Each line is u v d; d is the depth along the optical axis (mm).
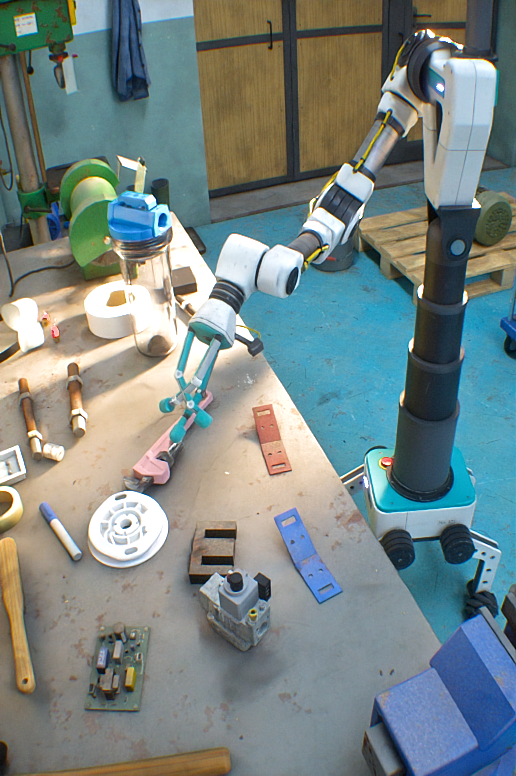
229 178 4394
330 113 4411
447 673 644
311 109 4344
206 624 862
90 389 1287
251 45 3953
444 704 626
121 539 962
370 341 2972
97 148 3573
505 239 3426
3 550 927
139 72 3265
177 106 3621
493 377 2717
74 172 1684
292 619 861
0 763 688
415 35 1278
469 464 2325
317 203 1340
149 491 1062
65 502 1050
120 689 786
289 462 1098
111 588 914
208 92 4019
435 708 624
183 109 3644
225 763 690
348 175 1331
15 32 1818
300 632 845
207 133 4164
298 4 3911
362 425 2527
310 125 4406
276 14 3898
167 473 1065
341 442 2458
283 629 850
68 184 1695
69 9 1859
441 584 1933
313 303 3260
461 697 622
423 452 1586
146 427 1188
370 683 780
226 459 1112
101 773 681
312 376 2789
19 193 2141
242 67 4011
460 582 1933
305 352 2930
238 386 1268
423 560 2009
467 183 1204
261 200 4360
